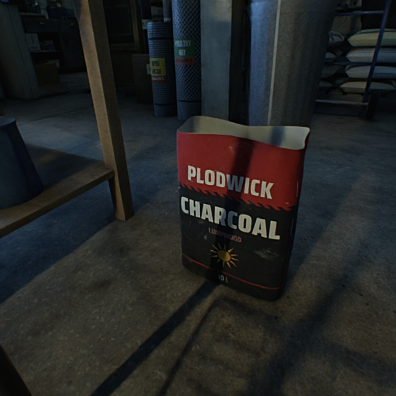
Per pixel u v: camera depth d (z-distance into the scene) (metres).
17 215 0.587
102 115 0.722
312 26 1.383
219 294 0.610
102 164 0.825
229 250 0.569
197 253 0.623
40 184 0.682
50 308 0.588
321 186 1.043
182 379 0.458
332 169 1.175
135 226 0.844
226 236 0.556
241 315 0.562
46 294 0.622
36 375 0.469
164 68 1.905
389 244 0.743
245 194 0.495
